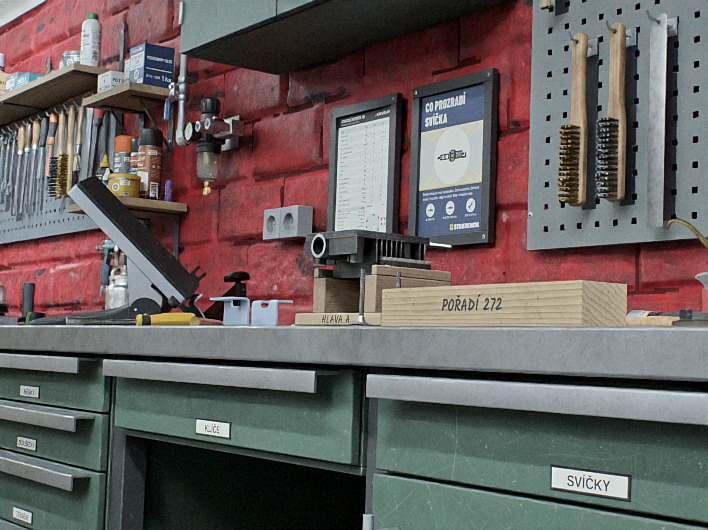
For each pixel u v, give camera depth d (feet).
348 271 4.704
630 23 6.074
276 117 9.075
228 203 9.509
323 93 8.536
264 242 9.078
